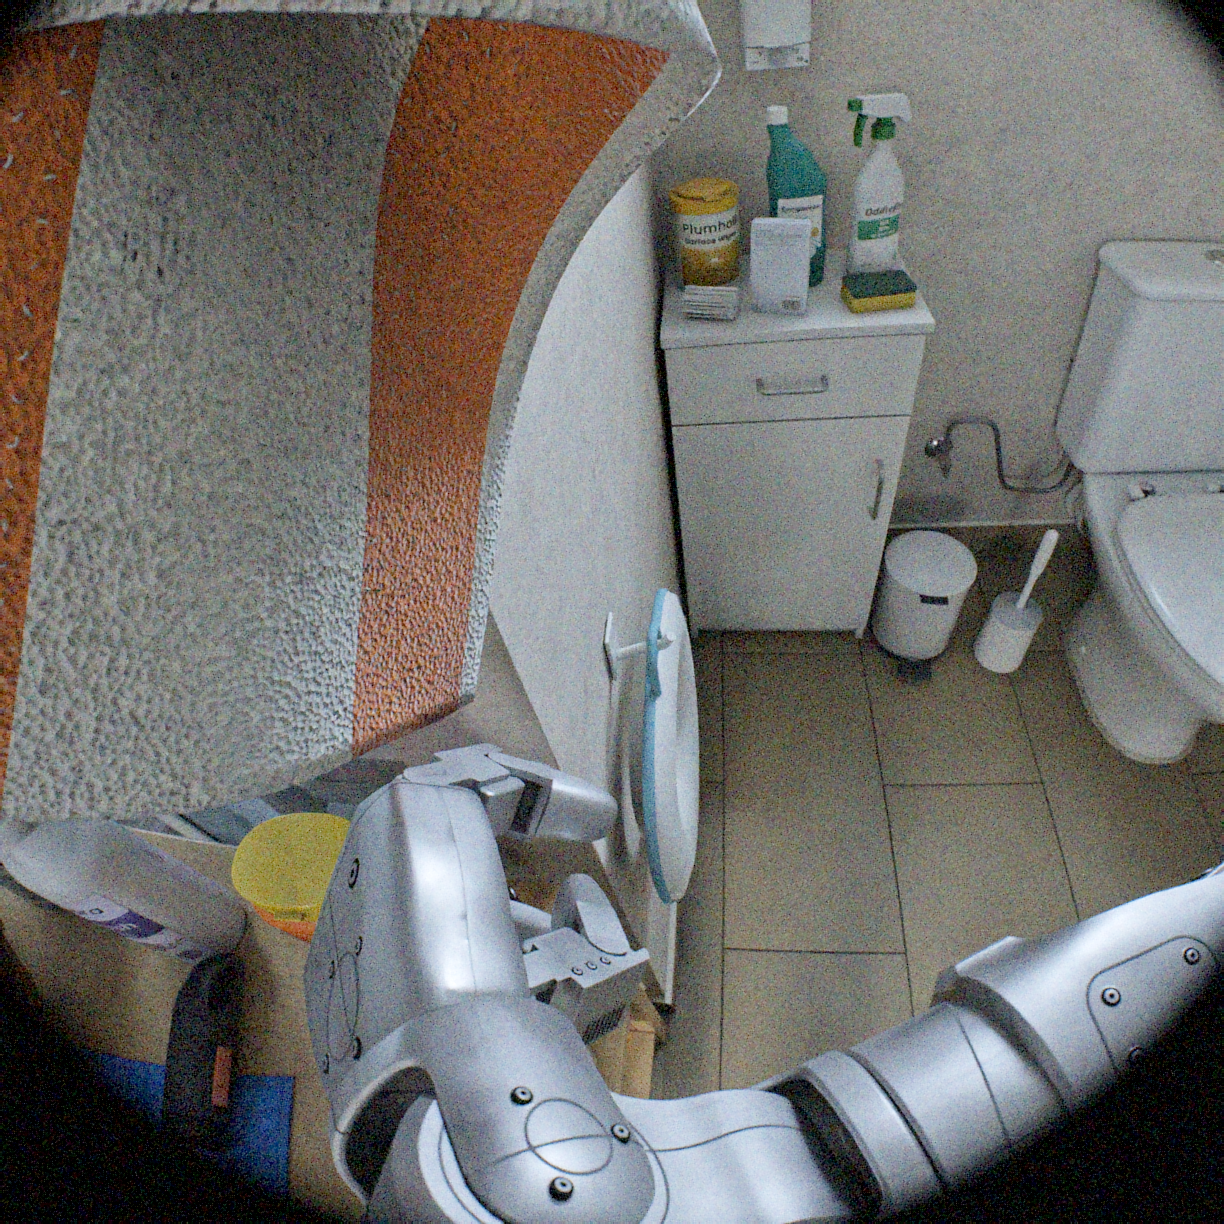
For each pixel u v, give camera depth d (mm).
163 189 112
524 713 339
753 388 1024
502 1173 92
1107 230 1036
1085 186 994
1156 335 975
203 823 814
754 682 1433
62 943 448
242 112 128
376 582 197
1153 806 1102
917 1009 955
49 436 105
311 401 160
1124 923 127
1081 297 1127
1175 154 928
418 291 195
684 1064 953
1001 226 1063
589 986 174
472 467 232
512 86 176
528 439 341
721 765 1310
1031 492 1368
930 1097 111
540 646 353
